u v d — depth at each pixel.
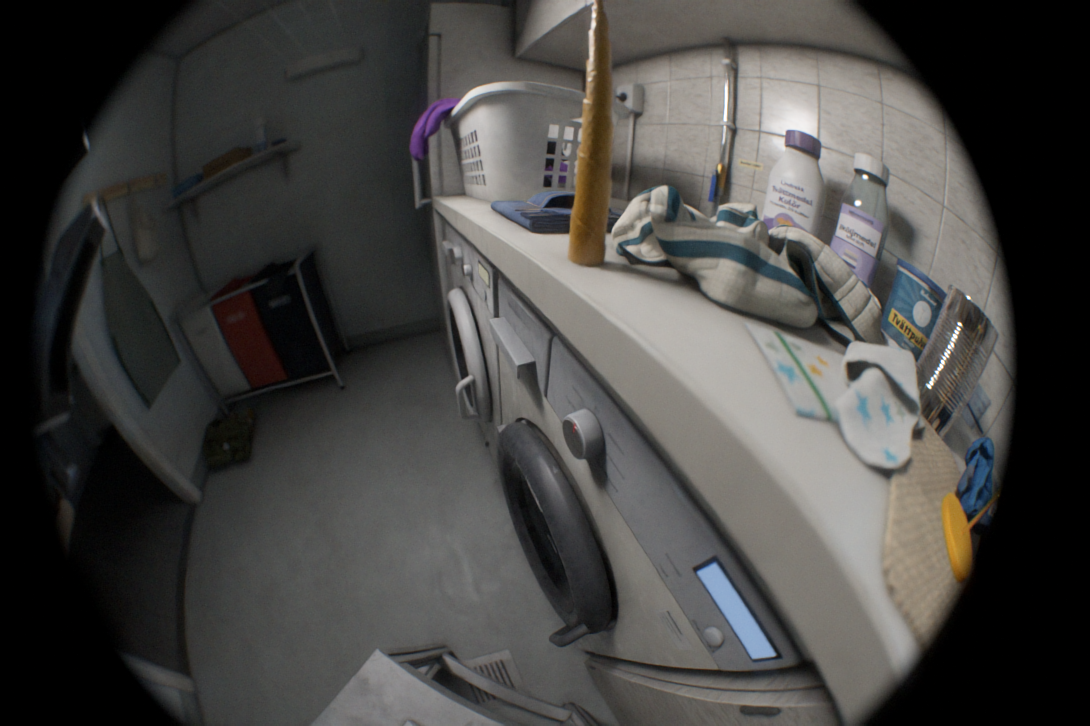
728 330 0.137
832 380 0.097
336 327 1.579
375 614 0.593
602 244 0.197
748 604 0.097
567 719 0.307
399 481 1.006
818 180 0.213
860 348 0.087
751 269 0.141
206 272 0.943
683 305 0.159
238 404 1.241
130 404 0.370
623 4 0.229
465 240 0.666
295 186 0.998
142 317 0.454
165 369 0.621
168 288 0.654
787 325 0.148
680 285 0.188
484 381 0.742
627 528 0.241
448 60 0.555
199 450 0.811
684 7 0.174
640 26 0.304
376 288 1.555
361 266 1.439
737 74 0.283
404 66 0.829
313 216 1.146
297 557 0.679
